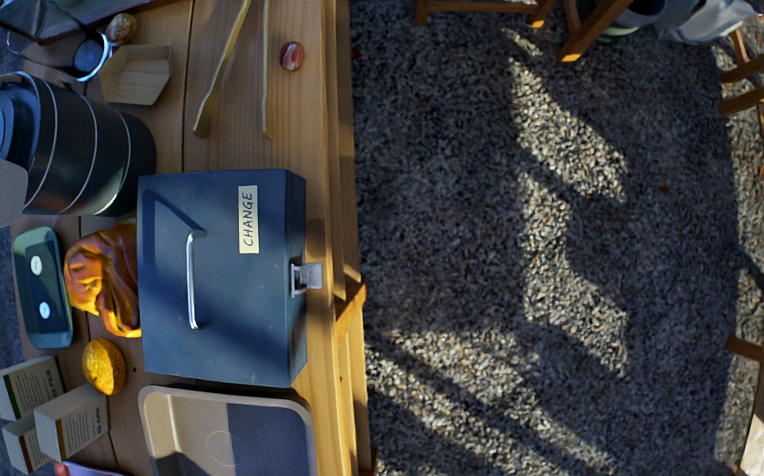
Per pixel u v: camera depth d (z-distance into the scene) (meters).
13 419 0.378
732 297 1.285
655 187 1.292
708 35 0.768
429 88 1.328
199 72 0.484
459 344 1.334
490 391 1.337
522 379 1.334
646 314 1.304
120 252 0.447
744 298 1.281
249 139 0.482
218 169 0.485
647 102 1.288
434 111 1.325
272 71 0.480
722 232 1.280
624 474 1.315
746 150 1.269
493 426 1.333
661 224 1.298
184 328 0.403
